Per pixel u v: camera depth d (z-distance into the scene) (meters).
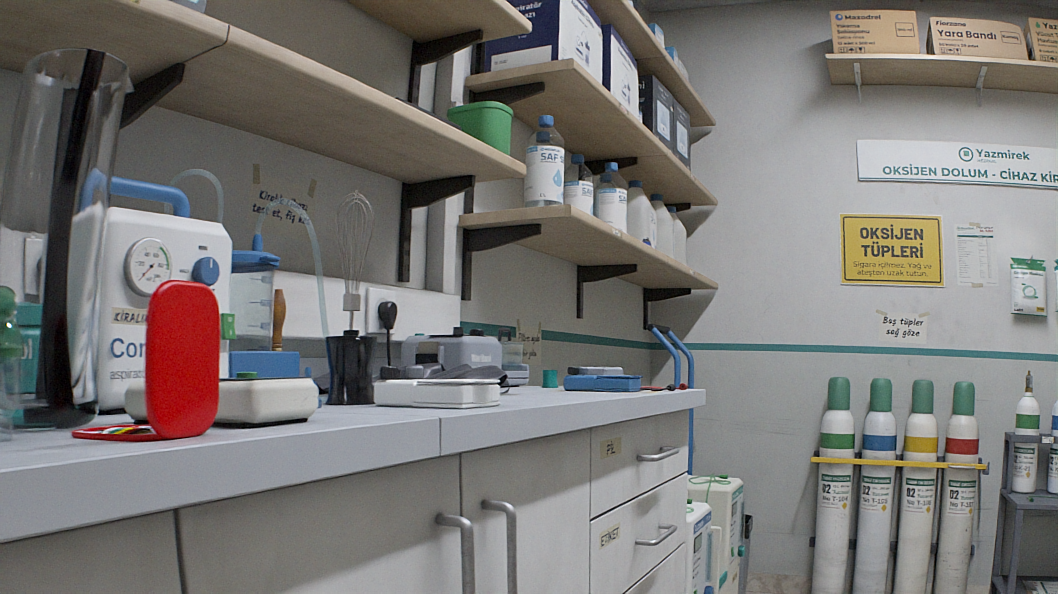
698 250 3.100
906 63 2.477
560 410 0.799
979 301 2.698
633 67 2.130
